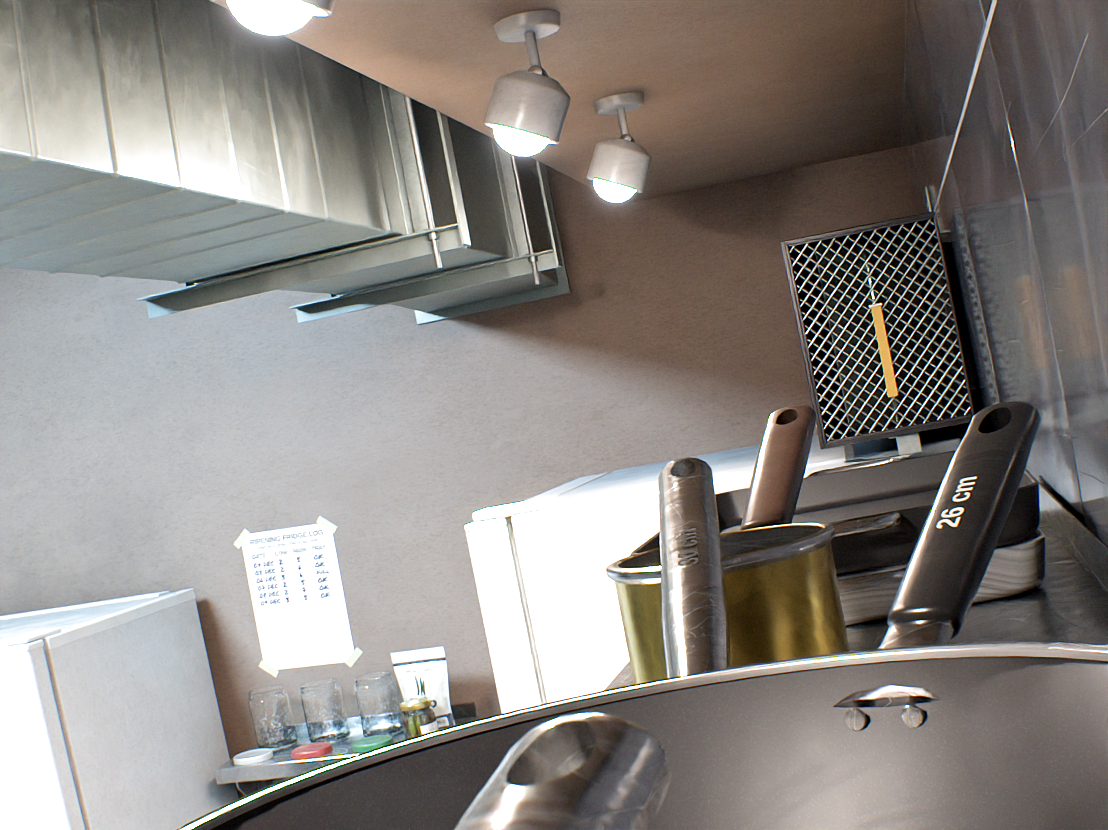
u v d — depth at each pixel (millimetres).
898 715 410
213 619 3108
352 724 3039
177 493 3116
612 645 1936
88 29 1089
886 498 1105
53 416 3182
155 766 2767
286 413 3050
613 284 2881
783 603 587
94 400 3156
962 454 510
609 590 1934
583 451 2908
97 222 1274
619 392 2887
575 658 1948
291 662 3069
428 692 2876
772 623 585
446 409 2969
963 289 1652
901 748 405
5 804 2468
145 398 3126
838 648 604
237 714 3105
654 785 192
